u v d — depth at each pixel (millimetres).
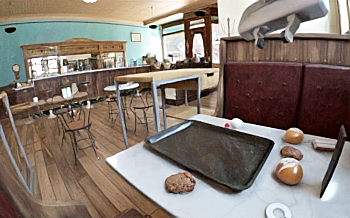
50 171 1403
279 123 934
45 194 1065
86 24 6245
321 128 759
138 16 7491
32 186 1113
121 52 7946
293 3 200
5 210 182
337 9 1314
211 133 664
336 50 651
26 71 4526
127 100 4834
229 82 1104
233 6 2314
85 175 1410
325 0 158
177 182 366
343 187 264
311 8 173
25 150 1775
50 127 2724
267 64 904
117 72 5236
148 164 474
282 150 456
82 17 5980
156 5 6205
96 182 1323
